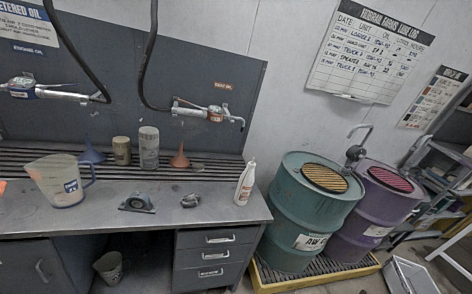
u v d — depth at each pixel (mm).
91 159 1042
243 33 1082
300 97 1399
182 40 1012
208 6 978
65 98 837
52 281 887
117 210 835
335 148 1789
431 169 2105
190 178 1135
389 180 1401
